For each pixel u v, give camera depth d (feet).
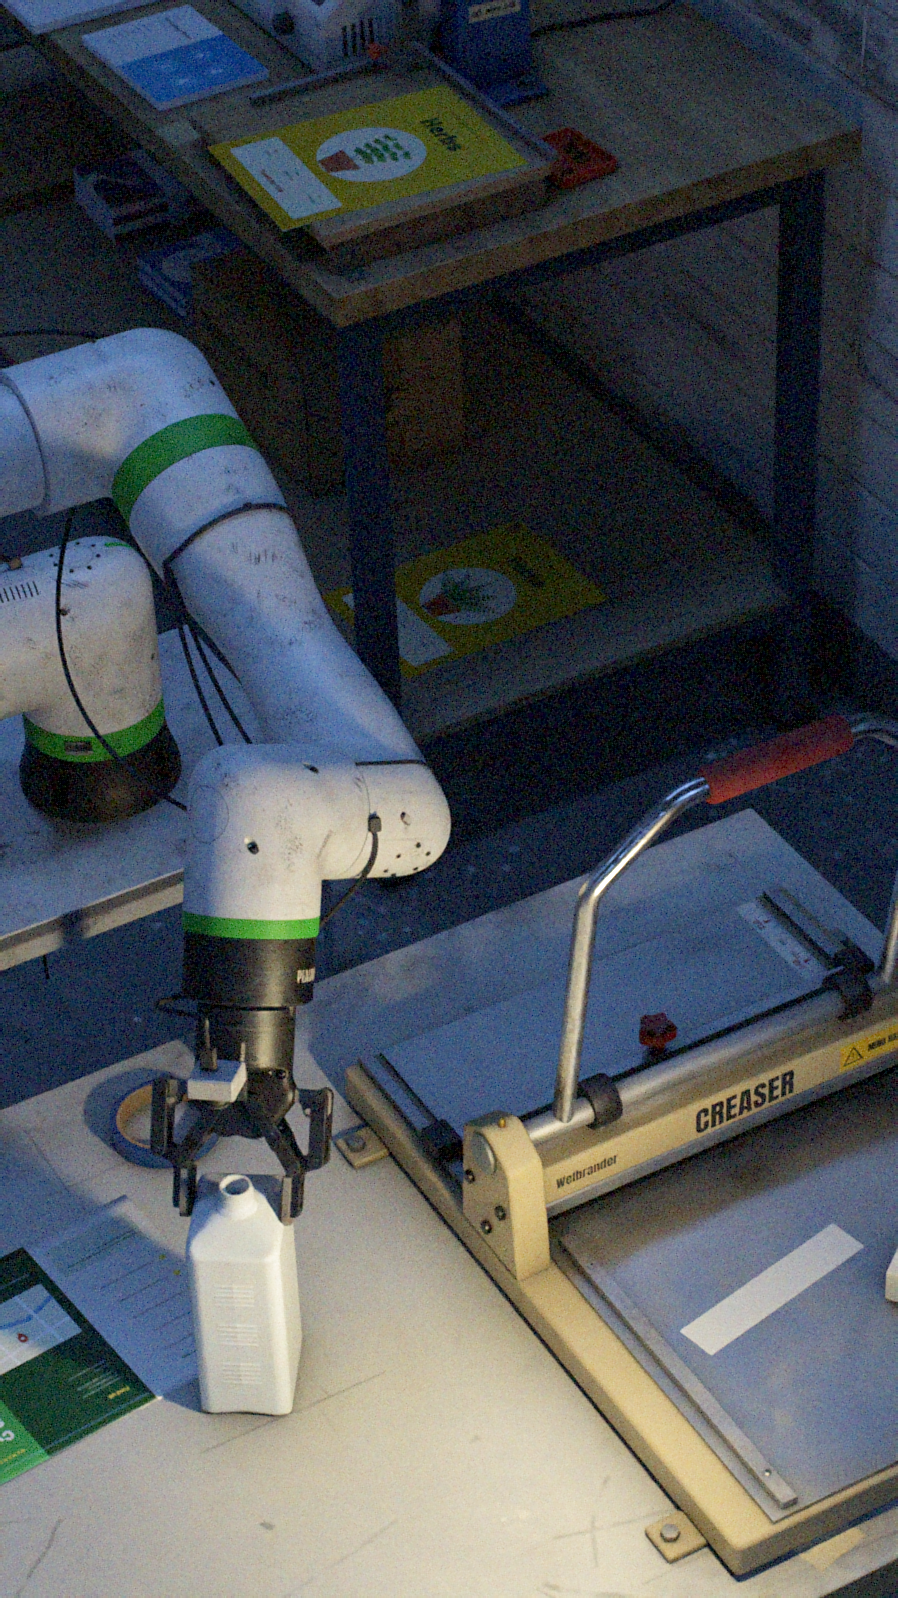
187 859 9.076
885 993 9.880
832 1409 9.157
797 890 10.957
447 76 14.079
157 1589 8.986
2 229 18.053
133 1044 14.440
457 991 10.662
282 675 9.468
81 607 11.017
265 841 8.964
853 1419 9.129
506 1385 9.463
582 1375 9.372
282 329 15.966
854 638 15.838
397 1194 10.021
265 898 8.975
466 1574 8.986
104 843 11.340
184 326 17.272
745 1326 9.385
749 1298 9.461
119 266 17.730
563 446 16.347
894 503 15.157
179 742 11.725
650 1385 9.260
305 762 9.089
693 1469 9.039
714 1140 9.841
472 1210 9.678
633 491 16.046
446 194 13.411
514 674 15.036
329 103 13.992
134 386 9.819
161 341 9.934
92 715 11.205
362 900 15.072
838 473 15.480
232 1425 9.392
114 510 17.378
